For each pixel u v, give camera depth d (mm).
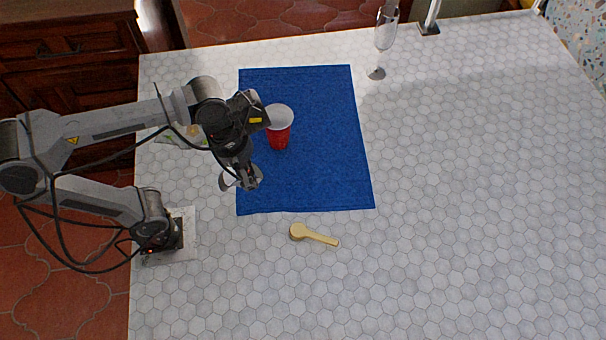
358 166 1022
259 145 1055
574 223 947
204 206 967
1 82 1302
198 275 881
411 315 839
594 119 1107
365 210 963
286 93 1148
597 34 1135
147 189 808
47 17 1130
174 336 816
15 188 560
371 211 962
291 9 2510
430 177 1011
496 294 861
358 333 820
